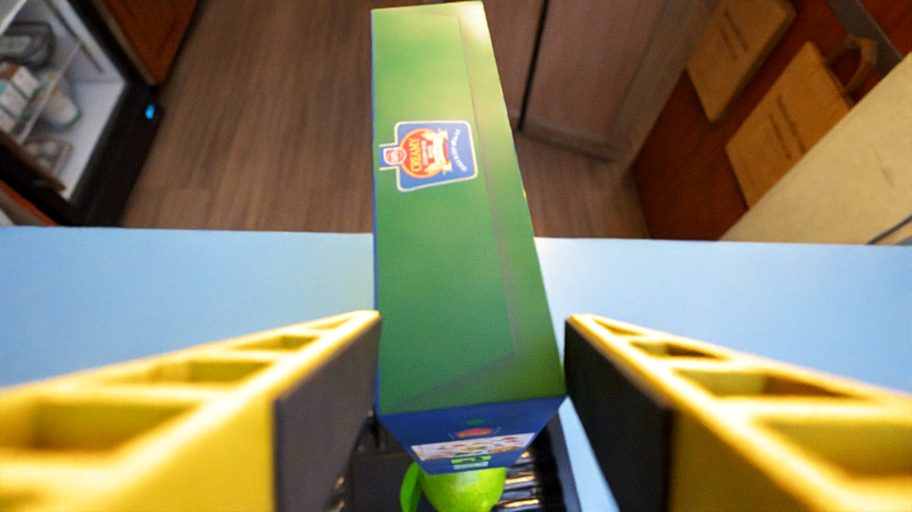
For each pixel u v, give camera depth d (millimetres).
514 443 135
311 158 1603
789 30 888
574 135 1613
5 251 410
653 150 1447
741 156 993
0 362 361
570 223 1496
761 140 931
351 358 72
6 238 417
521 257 102
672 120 1330
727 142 1079
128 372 50
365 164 1596
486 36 142
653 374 50
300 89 1773
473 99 128
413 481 318
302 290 399
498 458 165
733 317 397
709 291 409
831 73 777
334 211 1495
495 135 121
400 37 143
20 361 362
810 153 675
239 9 2012
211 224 1457
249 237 424
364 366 80
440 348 92
